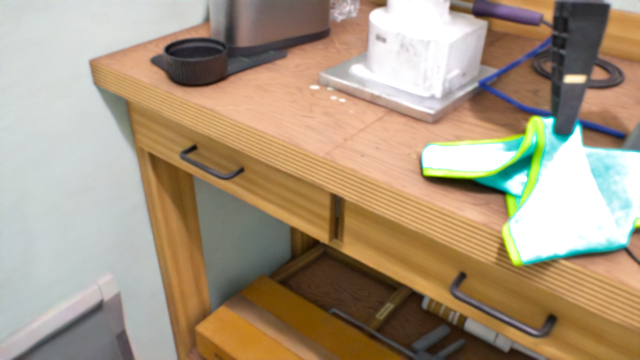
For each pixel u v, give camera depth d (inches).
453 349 48.13
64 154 33.89
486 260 20.57
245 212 51.13
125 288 42.24
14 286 34.43
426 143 24.89
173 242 42.01
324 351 44.73
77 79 32.78
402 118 26.90
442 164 21.73
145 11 34.82
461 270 23.04
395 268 25.53
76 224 36.48
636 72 32.14
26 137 31.54
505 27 37.53
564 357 21.66
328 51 34.33
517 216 19.26
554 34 19.48
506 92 29.58
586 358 21.02
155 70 31.47
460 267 23.00
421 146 24.66
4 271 33.50
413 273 24.93
